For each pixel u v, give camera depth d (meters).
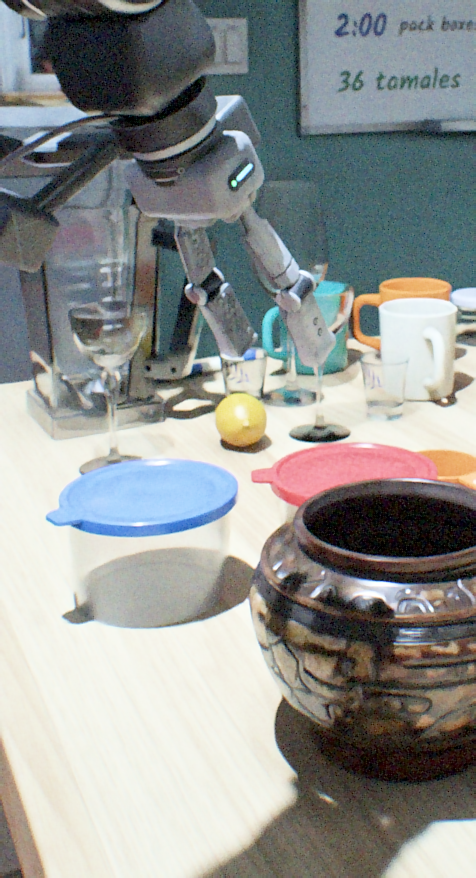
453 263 3.022
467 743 0.675
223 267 2.769
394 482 0.748
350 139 2.851
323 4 2.755
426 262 2.989
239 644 0.808
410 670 0.619
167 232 1.201
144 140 0.521
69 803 0.656
